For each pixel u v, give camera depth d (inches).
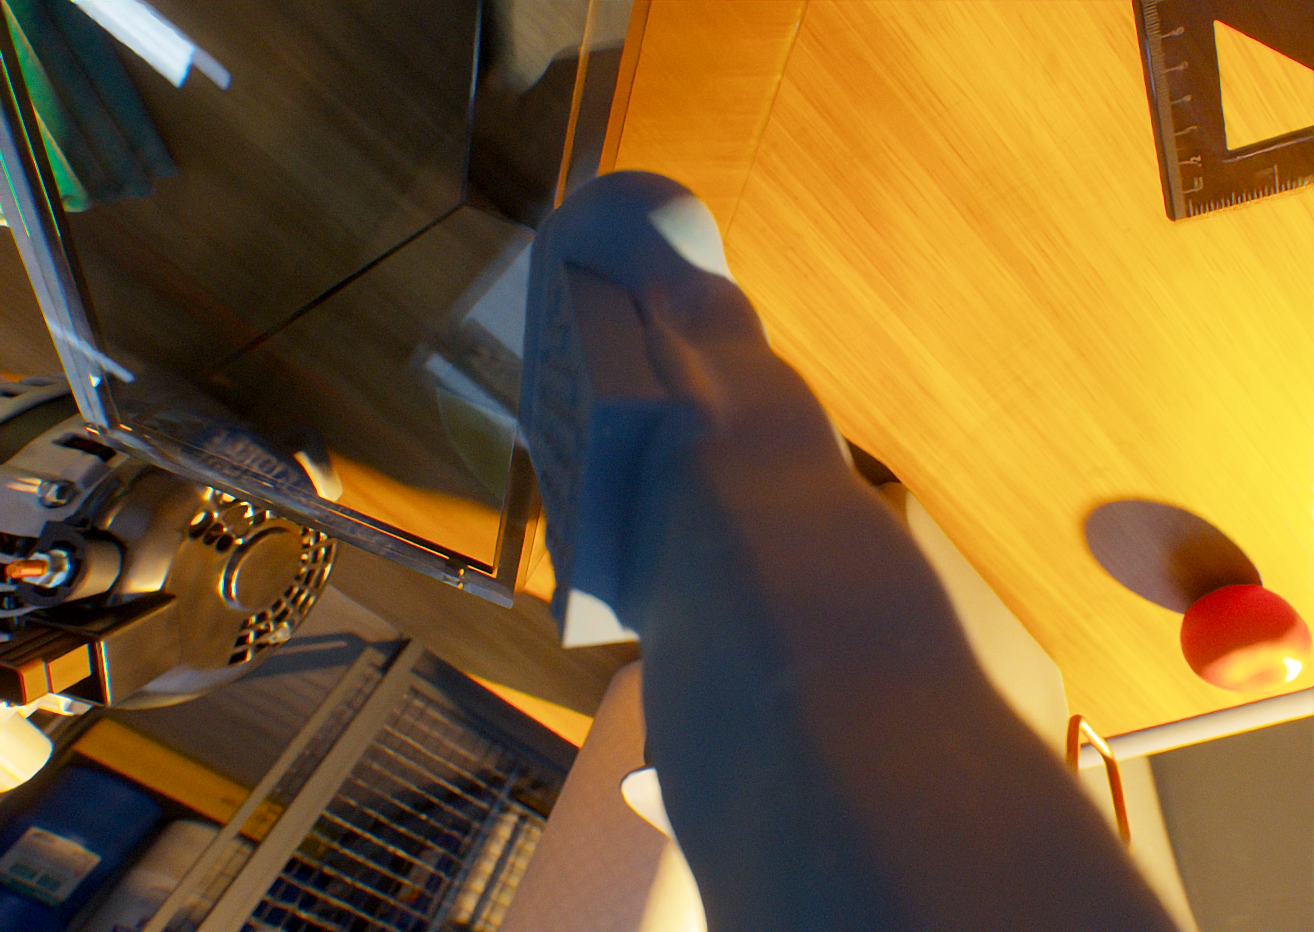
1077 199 9.64
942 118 9.37
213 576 11.74
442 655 20.64
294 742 78.52
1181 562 13.06
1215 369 10.69
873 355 11.74
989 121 9.28
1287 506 11.88
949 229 10.24
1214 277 9.89
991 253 10.32
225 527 11.82
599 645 18.62
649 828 15.05
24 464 10.71
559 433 2.42
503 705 96.69
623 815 15.21
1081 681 15.65
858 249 10.70
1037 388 11.50
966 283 10.67
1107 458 12.03
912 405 12.17
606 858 14.54
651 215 2.73
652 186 2.79
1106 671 15.28
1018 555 13.76
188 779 133.81
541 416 2.94
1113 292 10.30
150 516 10.80
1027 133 9.27
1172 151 8.99
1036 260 10.25
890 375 11.90
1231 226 9.44
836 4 8.83
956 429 12.29
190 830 135.42
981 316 10.94
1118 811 10.26
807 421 2.28
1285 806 39.64
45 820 122.86
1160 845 41.58
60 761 132.12
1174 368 10.81
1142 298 10.27
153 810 133.98
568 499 2.18
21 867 117.99
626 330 2.36
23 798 136.82
